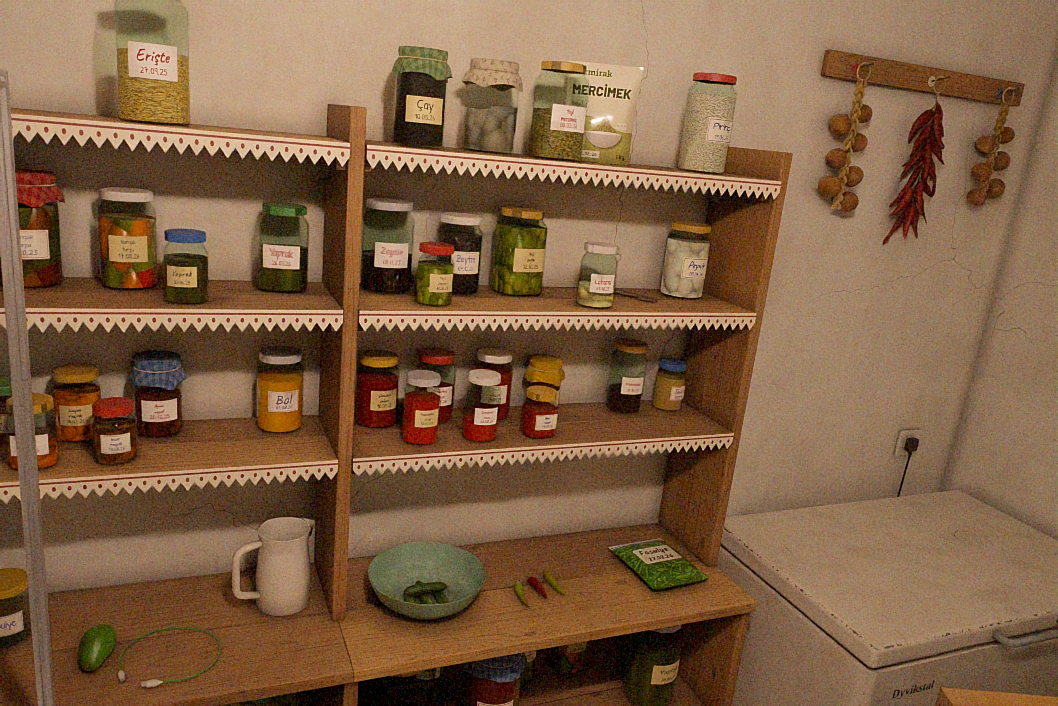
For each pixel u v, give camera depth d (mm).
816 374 2261
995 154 2200
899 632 1716
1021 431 2375
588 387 1979
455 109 1652
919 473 2561
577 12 1691
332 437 1565
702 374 1986
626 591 1838
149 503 1648
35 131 1173
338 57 1537
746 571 2031
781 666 1914
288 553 1586
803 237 2099
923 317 2359
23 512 1102
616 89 1628
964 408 2548
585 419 1863
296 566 1602
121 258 1386
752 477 2283
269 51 1488
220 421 1632
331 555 1602
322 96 1546
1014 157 2310
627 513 2145
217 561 1741
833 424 2346
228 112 1492
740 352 1849
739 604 1834
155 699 1363
